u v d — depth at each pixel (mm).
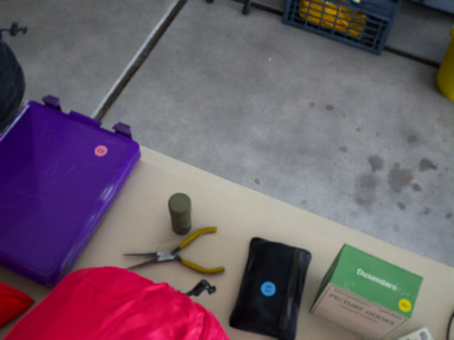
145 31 2025
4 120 816
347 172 1712
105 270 561
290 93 1886
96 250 745
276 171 1701
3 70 778
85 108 1806
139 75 1899
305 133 1791
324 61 1982
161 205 790
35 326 511
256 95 1873
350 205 1644
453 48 1764
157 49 1975
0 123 810
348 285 599
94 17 2057
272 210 796
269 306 670
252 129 1789
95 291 526
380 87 1923
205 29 2046
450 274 756
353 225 1606
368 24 2109
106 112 1804
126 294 521
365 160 1741
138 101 1833
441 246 1579
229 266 741
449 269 765
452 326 706
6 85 791
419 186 1695
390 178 1707
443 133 1820
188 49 1982
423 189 1689
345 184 1686
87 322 501
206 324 534
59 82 1865
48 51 1946
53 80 1869
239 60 1963
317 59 1985
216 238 764
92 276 548
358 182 1693
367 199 1659
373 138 1793
